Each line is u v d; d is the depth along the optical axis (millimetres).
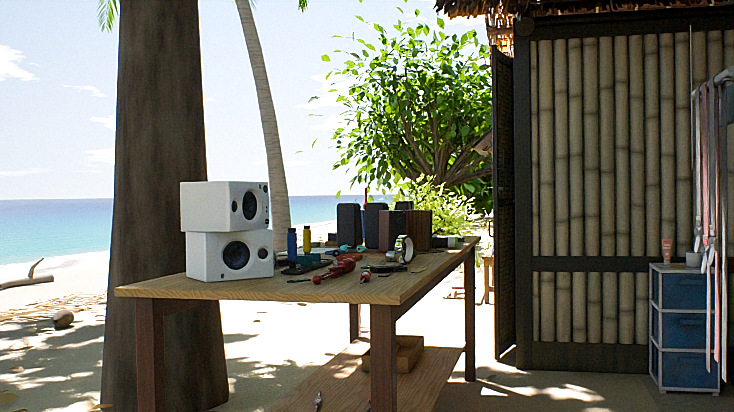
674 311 3455
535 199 4001
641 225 3861
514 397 3487
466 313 3795
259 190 2034
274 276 2052
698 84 3767
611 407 3288
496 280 4218
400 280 1919
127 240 3318
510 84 4551
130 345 3298
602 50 3897
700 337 3425
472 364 3792
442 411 3282
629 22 3845
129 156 3323
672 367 3460
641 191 3859
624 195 3880
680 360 3426
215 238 1934
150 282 1938
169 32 3333
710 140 1893
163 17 3320
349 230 3008
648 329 3870
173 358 3309
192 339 3355
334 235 3281
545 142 3983
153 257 3295
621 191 3883
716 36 3740
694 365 3434
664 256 3677
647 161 3856
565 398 3451
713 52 3747
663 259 3828
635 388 3597
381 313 1701
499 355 4233
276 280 1955
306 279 1927
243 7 13106
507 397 3489
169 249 3323
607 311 3915
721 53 3744
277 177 12510
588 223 3935
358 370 3213
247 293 1738
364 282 1877
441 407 3344
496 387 3674
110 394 3362
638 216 3863
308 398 2777
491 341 4820
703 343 3422
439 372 3156
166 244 3317
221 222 1902
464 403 3402
